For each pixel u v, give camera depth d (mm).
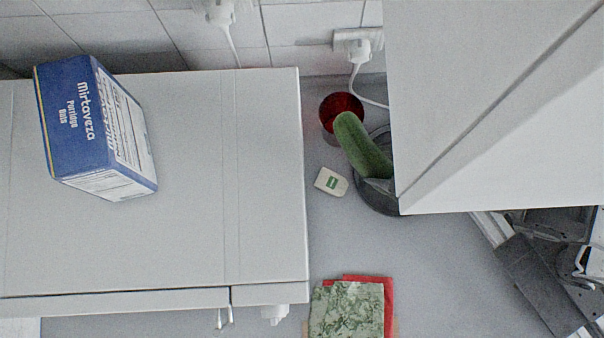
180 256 863
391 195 844
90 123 679
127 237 868
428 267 1127
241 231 870
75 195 880
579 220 728
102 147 674
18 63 1014
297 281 863
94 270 860
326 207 1148
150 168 855
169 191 881
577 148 321
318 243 1135
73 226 871
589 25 194
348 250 1133
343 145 847
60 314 850
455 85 363
